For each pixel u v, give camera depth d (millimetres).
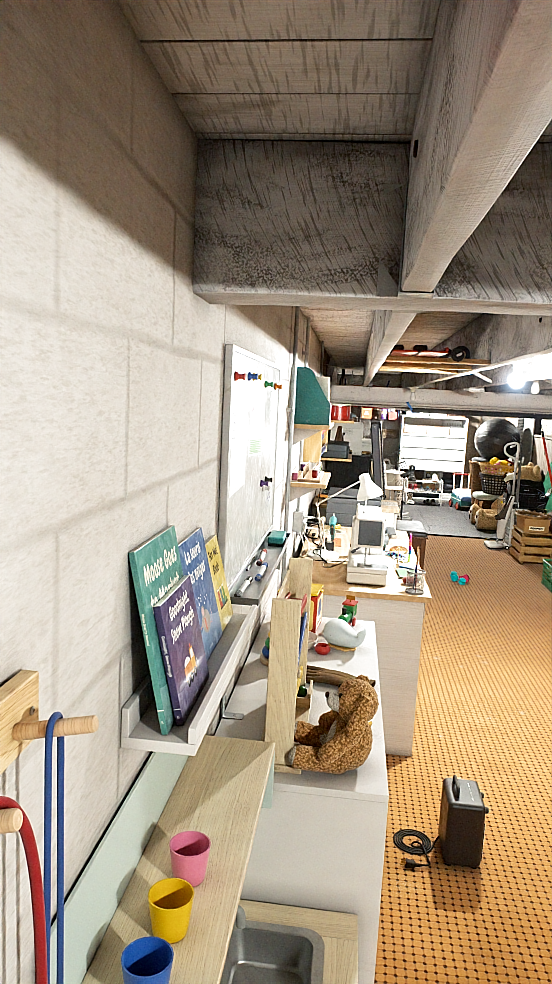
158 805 1097
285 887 1440
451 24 549
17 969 649
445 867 2353
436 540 8064
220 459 1480
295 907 1418
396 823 2586
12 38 531
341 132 1058
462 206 593
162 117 919
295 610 1408
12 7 529
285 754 1452
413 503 10701
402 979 1886
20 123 552
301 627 1724
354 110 976
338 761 1440
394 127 1029
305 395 2940
